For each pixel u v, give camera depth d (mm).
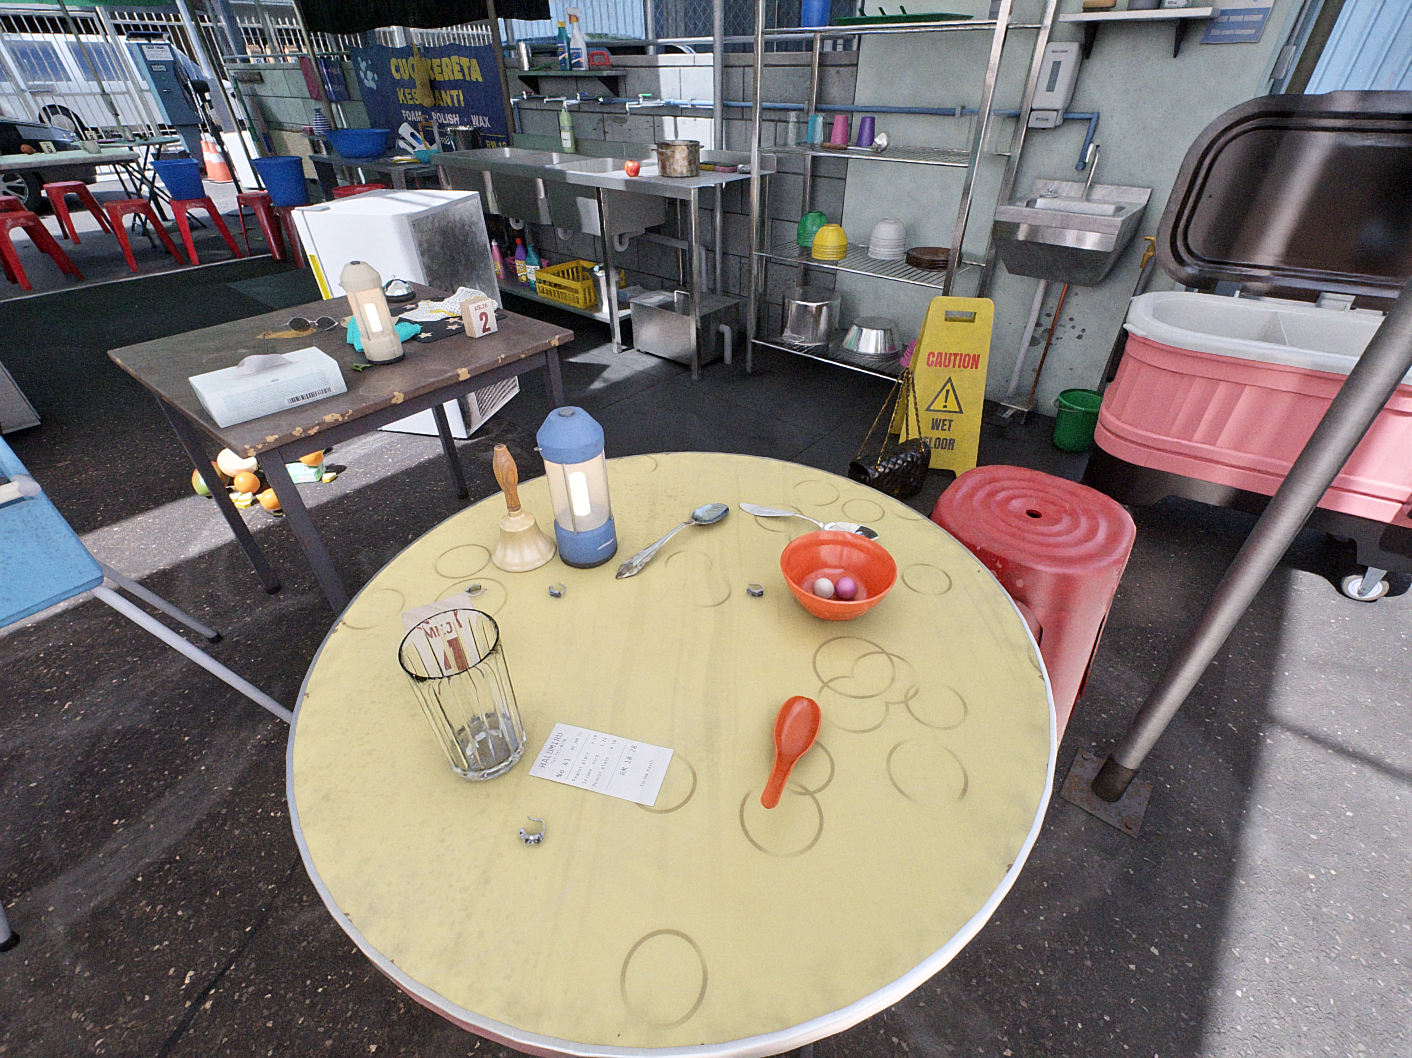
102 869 1234
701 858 510
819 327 2946
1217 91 1997
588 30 10837
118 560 2011
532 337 1494
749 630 715
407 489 2338
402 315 1618
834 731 606
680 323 3124
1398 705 1525
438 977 445
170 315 4008
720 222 3328
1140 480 1920
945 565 806
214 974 1089
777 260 3304
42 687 1599
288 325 1576
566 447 699
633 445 2591
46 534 1044
